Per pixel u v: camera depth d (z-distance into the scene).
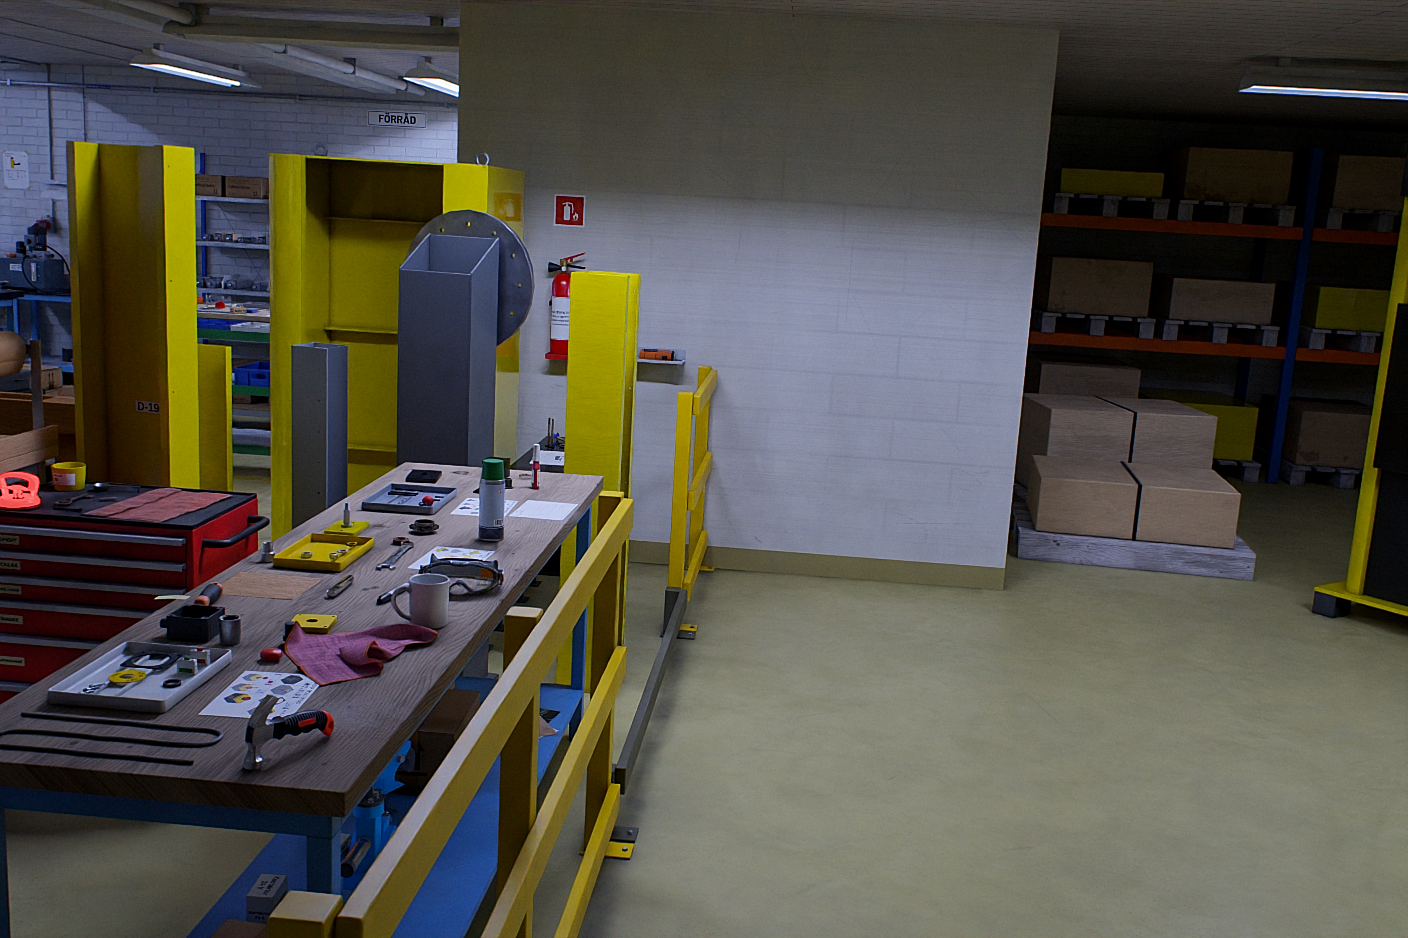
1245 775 4.385
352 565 3.074
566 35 6.148
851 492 6.433
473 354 4.472
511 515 3.644
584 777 4.081
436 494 3.833
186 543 3.551
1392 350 5.955
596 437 4.608
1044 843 3.817
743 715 4.657
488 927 2.119
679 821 3.824
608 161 6.238
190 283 4.081
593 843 3.241
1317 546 7.774
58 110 11.061
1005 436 6.322
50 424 4.331
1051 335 9.653
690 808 3.911
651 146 6.209
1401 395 5.935
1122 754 4.502
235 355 11.324
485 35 6.178
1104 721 4.797
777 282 6.277
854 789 4.106
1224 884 3.635
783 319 6.307
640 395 6.431
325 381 4.533
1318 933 3.405
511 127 6.246
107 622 3.611
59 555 3.566
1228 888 3.614
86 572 3.589
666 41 6.116
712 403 6.409
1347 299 9.476
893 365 6.304
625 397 4.745
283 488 5.536
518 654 2.210
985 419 6.315
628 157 6.227
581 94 6.191
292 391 4.577
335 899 1.397
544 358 6.436
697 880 3.494
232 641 2.495
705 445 6.378
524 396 6.479
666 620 5.447
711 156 6.195
